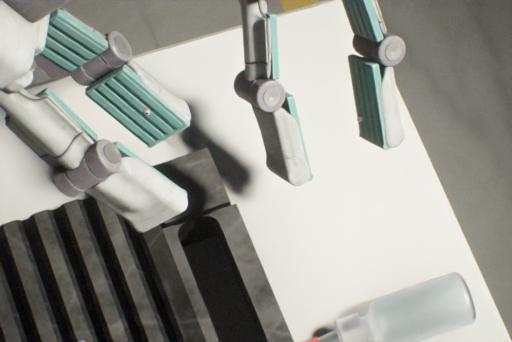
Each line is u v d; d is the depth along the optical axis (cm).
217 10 175.6
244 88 58.8
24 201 69.7
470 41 174.7
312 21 75.0
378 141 61.8
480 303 68.0
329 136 71.9
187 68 73.5
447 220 70.0
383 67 60.6
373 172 71.0
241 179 70.6
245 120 72.2
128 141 71.4
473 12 176.6
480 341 67.1
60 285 64.8
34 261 65.5
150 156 71.1
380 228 69.7
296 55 74.0
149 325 64.0
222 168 70.9
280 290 68.0
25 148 71.1
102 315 64.2
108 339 63.9
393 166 71.2
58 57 55.1
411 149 71.7
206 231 68.0
